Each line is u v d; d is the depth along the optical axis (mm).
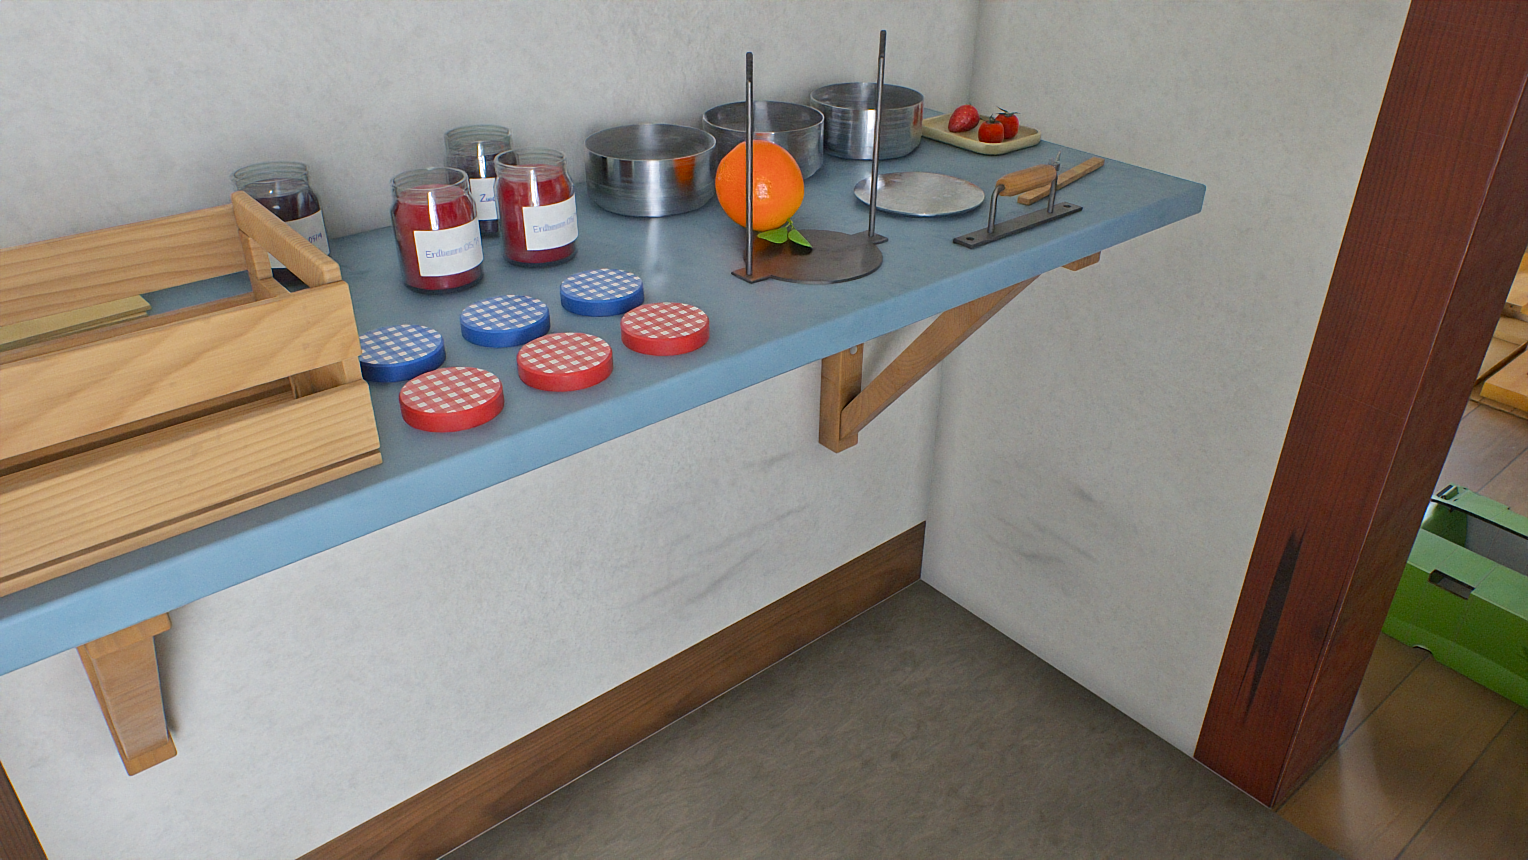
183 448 588
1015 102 1447
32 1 792
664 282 922
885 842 1442
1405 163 1104
